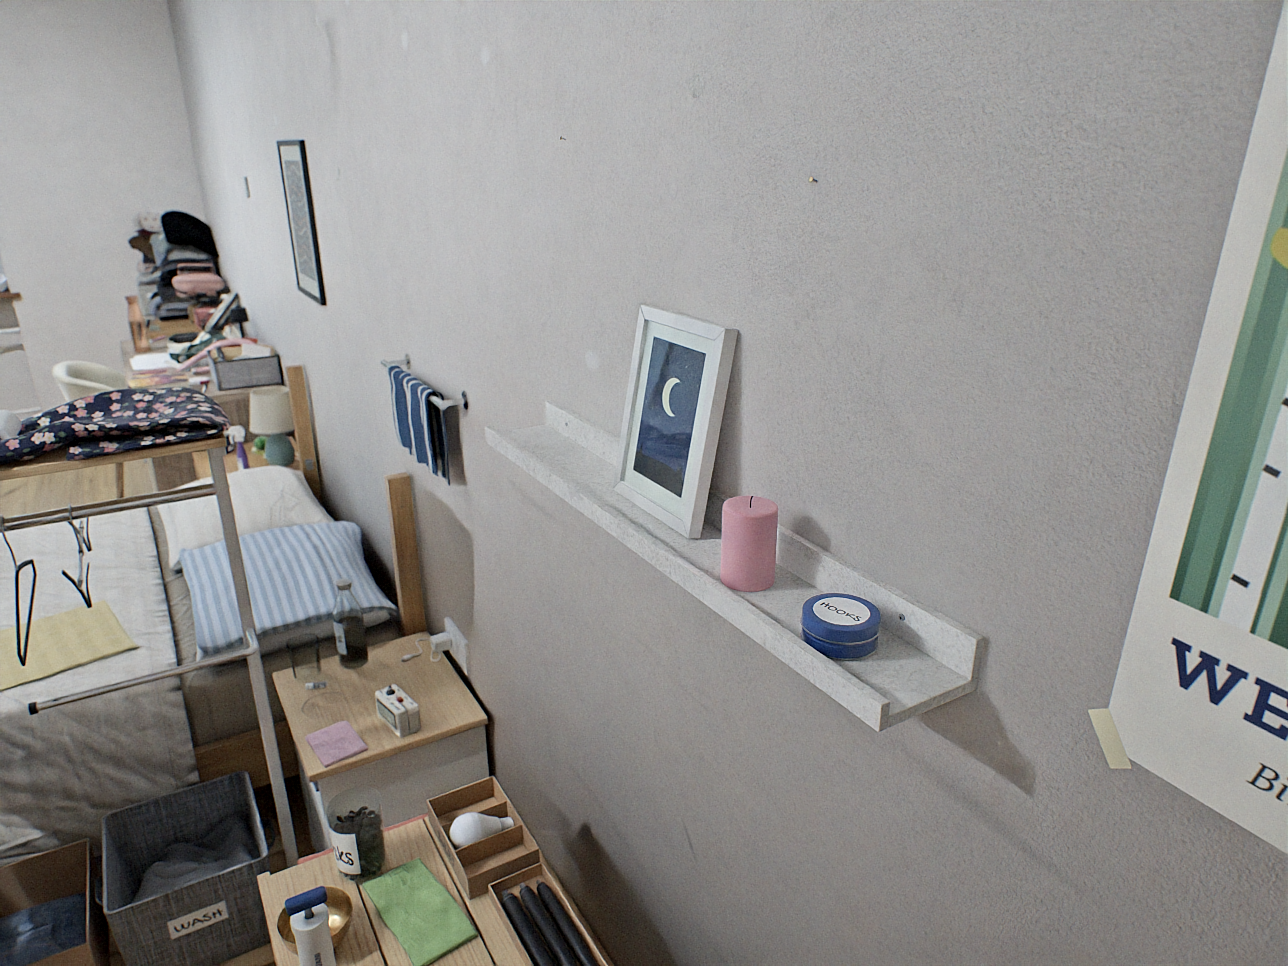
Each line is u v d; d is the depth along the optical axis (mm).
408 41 1679
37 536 2910
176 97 5468
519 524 1645
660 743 1296
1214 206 515
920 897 856
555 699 1654
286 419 3517
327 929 1122
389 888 1355
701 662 1145
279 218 3291
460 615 2125
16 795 1978
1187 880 610
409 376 1909
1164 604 586
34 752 1996
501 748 2032
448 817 1504
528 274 1394
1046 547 658
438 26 1530
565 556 1479
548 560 1551
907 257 722
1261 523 524
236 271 4790
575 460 1254
